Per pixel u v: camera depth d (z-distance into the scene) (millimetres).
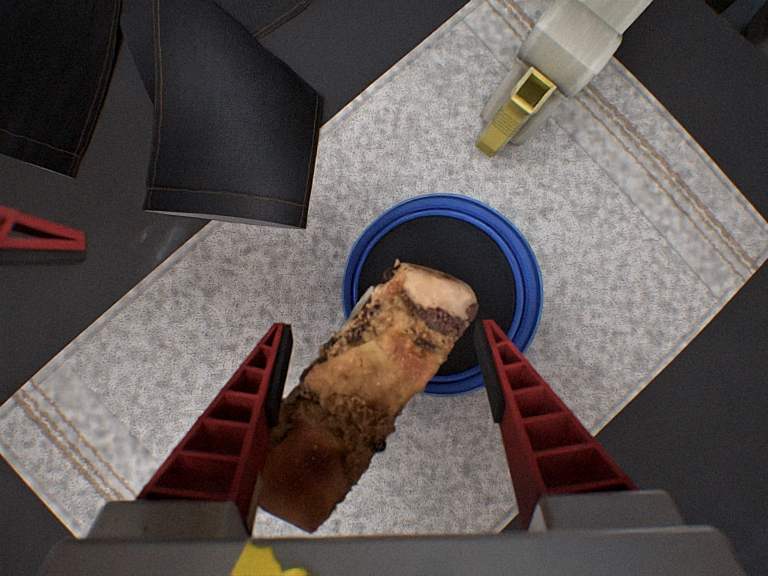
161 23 423
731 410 472
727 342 476
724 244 479
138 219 444
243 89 440
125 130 449
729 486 466
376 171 458
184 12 422
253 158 448
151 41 444
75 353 428
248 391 130
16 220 75
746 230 481
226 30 430
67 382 426
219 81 438
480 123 469
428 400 447
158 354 433
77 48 447
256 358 131
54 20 448
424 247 452
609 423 462
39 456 420
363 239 433
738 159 491
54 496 418
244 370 126
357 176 457
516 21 479
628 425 463
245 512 99
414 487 441
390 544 64
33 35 446
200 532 84
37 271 434
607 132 478
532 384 124
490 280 455
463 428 448
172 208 444
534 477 96
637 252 471
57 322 433
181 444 104
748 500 467
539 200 468
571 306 463
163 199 444
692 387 471
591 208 471
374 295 142
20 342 429
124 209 444
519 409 121
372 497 438
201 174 448
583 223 469
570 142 474
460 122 468
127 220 443
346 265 416
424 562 62
